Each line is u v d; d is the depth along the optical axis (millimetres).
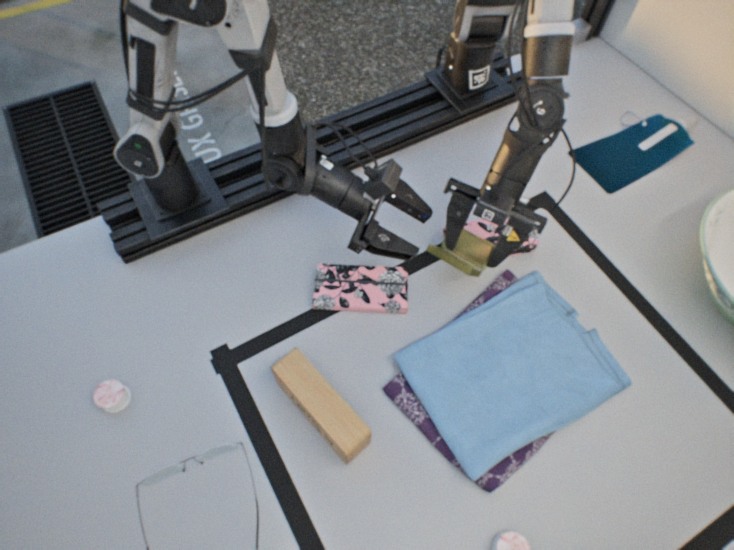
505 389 671
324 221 833
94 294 756
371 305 734
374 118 914
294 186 678
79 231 815
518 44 2420
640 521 609
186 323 734
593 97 999
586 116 971
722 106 935
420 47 2397
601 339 731
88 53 2326
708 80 937
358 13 2529
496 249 706
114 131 2074
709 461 646
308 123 670
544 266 794
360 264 791
